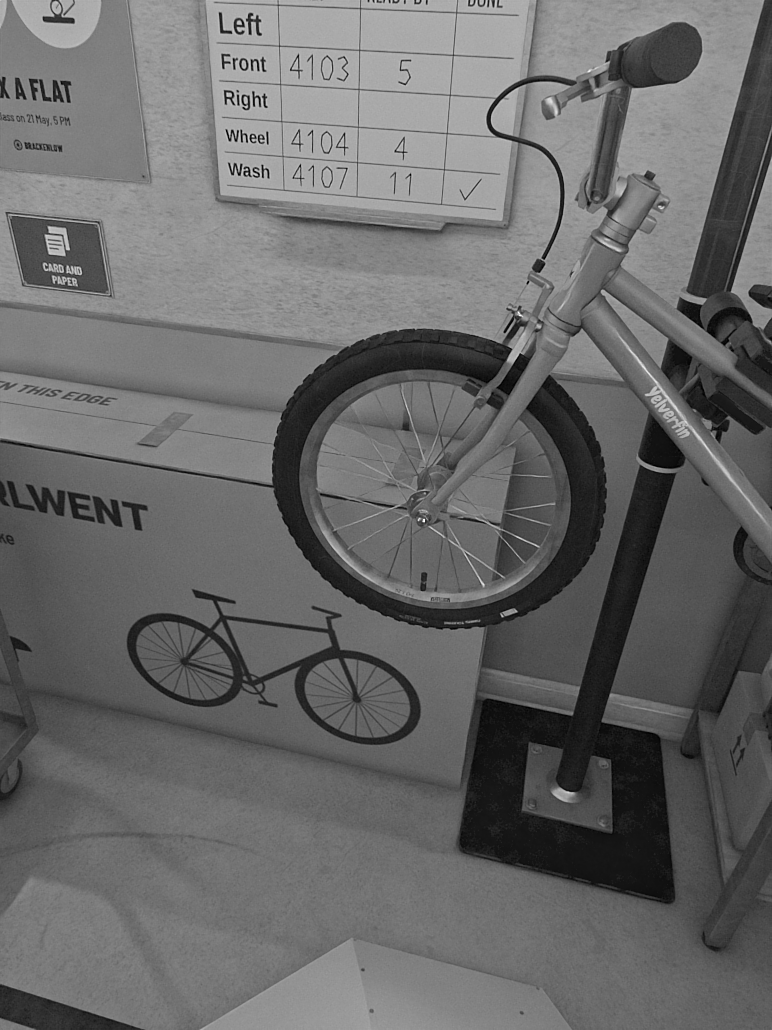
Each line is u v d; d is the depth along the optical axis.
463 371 0.848
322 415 0.925
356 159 1.383
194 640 1.732
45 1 1.377
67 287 1.689
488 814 1.727
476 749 1.885
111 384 1.807
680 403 0.812
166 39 1.365
